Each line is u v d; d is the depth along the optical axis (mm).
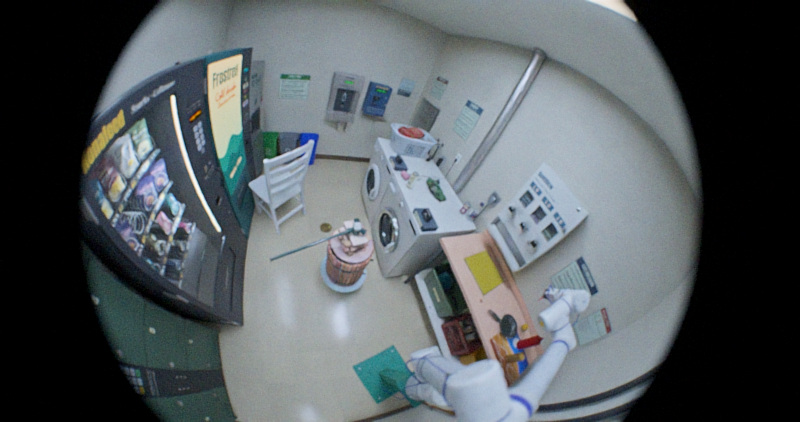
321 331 1362
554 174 827
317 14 1188
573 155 797
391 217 1651
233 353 852
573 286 764
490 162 1518
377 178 2011
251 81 1142
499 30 853
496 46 1159
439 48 1912
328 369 1137
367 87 2231
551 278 945
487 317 1016
